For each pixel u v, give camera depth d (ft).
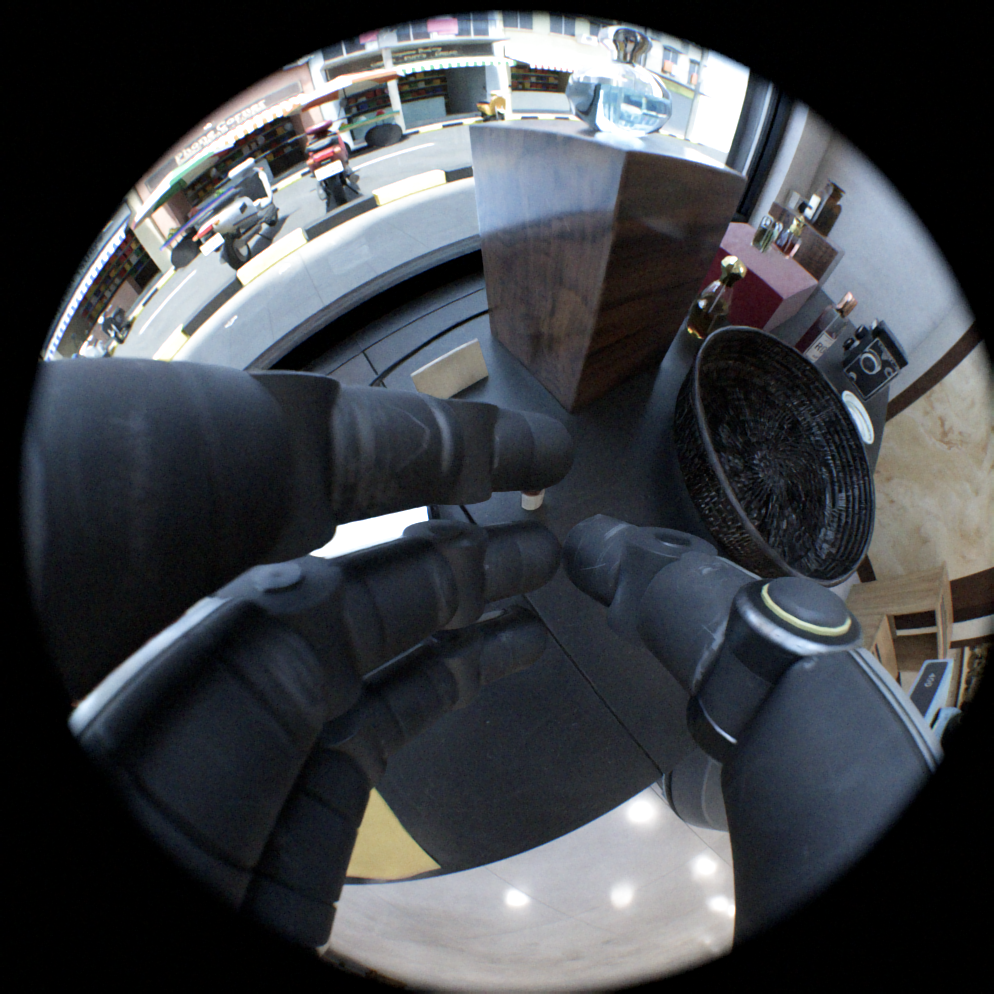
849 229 0.846
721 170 0.255
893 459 1.491
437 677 0.227
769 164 0.770
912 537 1.412
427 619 0.191
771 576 0.672
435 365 0.874
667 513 0.876
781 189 0.953
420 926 1.157
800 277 0.861
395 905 1.341
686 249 0.477
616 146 0.217
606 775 0.668
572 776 0.673
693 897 1.184
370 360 1.058
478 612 0.250
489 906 1.450
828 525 0.821
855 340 0.905
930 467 0.997
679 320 0.789
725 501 0.667
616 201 0.311
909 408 1.079
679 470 0.912
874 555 2.077
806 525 0.837
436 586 0.201
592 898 1.460
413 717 0.194
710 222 0.408
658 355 0.946
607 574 0.263
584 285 0.524
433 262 1.067
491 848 0.586
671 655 0.175
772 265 0.855
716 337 0.778
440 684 0.225
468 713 0.737
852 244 0.964
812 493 0.872
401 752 0.697
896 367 0.659
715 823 1.086
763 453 0.915
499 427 0.225
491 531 0.267
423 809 0.635
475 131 0.325
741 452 0.916
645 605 0.211
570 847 1.812
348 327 1.069
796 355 0.802
